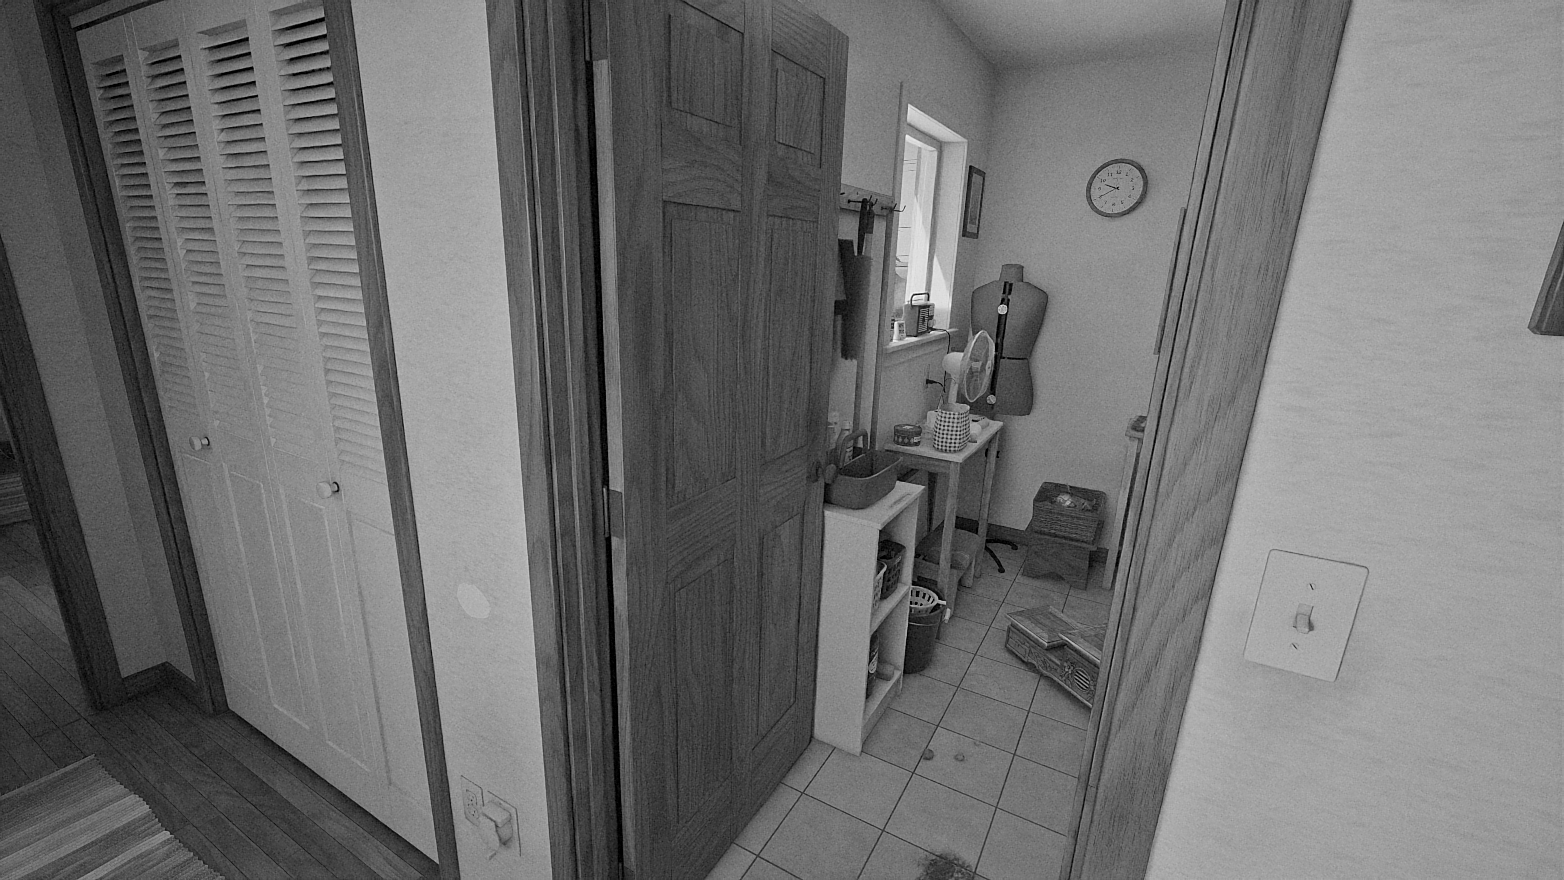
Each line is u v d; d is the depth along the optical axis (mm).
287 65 1265
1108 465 3435
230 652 2088
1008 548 3693
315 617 1720
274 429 1621
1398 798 594
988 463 3175
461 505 1222
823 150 1571
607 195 1032
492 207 1008
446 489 1235
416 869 1672
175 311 1756
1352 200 522
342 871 1660
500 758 1350
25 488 1985
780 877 1686
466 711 1376
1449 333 511
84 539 2087
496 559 1204
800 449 1729
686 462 1305
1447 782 574
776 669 1827
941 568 2695
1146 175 3078
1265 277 548
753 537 1588
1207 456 597
